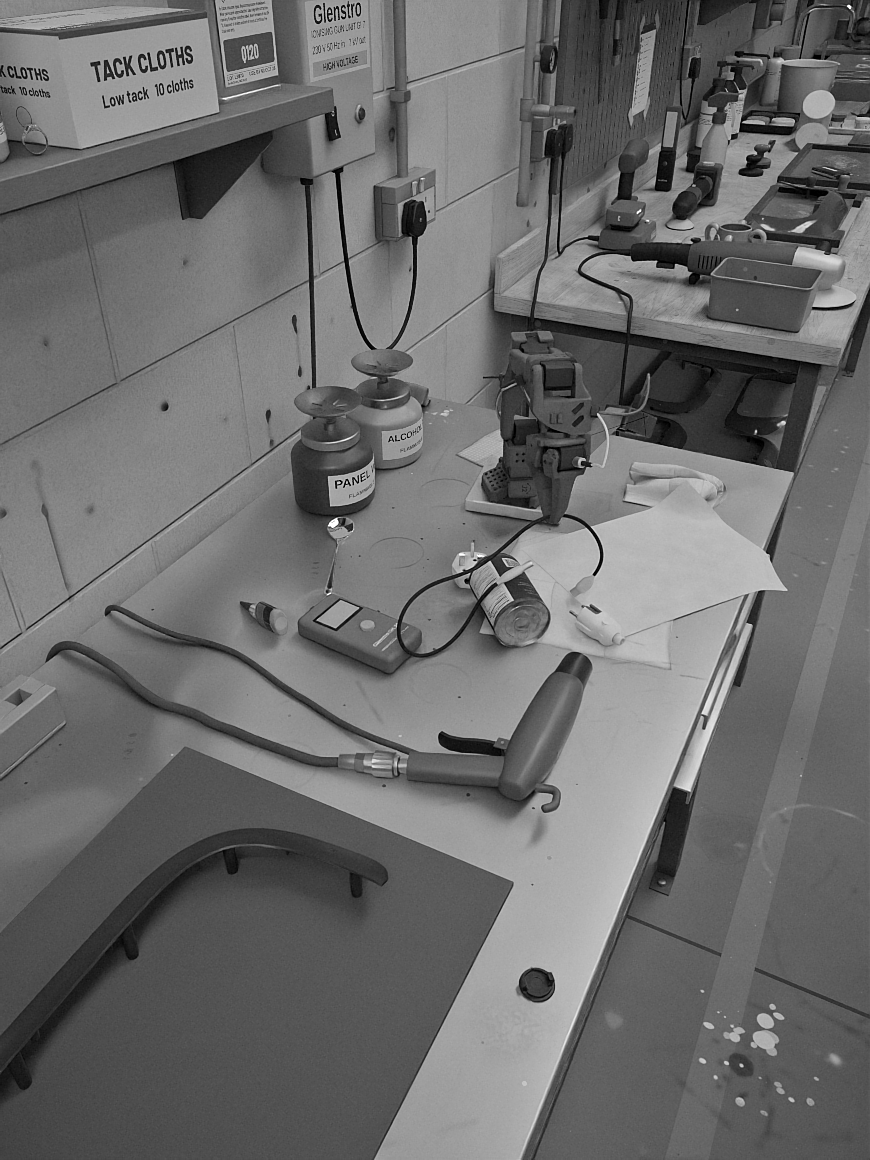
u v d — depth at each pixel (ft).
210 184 3.735
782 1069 5.223
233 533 4.233
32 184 2.554
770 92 12.649
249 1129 2.160
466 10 5.480
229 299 4.240
